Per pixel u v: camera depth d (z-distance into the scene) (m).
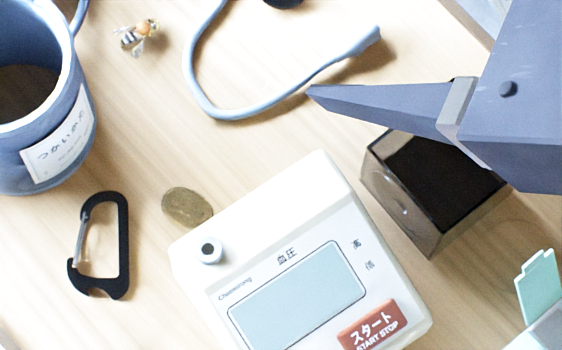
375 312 0.952
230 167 1.021
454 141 0.521
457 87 0.519
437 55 1.048
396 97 0.548
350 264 0.950
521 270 1.007
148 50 1.043
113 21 1.048
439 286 1.003
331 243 0.946
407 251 1.009
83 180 1.016
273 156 1.024
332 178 0.950
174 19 1.050
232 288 0.933
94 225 1.008
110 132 1.026
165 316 0.992
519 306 1.000
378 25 1.053
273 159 1.024
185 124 1.029
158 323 0.991
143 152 1.023
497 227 1.015
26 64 1.038
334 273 0.947
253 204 0.944
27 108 1.029
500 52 0.505
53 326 0.988
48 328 0.988
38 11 0.916
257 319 0.937
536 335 0.993
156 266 1.001
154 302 0.994
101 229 1.007
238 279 0.933
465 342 0.993
